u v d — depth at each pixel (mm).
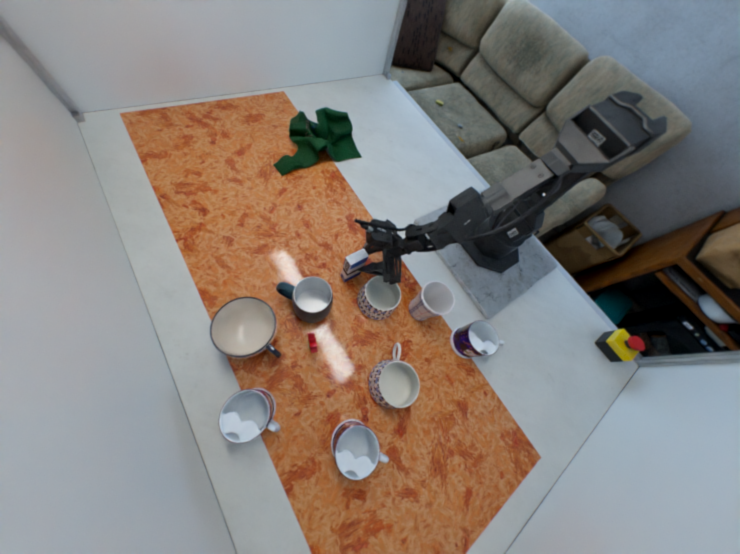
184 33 665
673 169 1522
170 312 536
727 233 1155
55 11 538
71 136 595
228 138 761
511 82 1723
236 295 579
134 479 294
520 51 1616
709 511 381
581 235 1686
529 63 1600
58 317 304
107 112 706
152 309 531
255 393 494
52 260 340
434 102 1802
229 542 409
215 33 697
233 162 729
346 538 449
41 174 411
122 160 656
